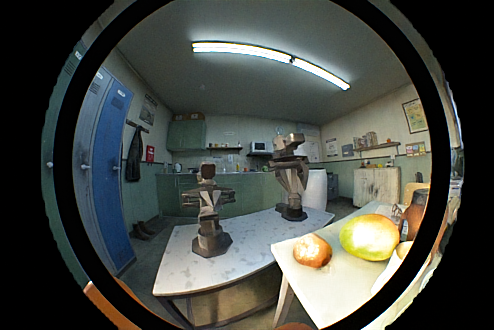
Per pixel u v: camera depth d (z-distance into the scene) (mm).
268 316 276
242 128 2544
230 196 293
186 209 1635
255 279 596
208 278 223
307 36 623
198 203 242
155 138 1510
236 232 526
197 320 201
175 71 1001
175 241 380
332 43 611
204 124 2167
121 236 428
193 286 180
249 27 595
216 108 2166
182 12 306
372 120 1409
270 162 319
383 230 103
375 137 1347
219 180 1802
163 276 179
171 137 1881
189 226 544
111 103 379
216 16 442
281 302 200
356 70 842
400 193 866
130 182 939
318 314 53
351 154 1976
